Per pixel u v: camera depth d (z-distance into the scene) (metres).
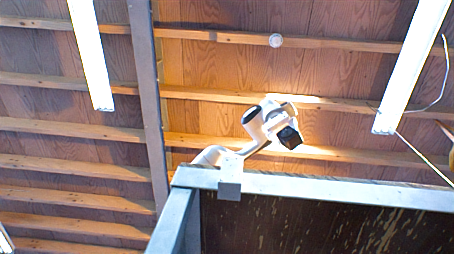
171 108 2.826
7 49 2.653
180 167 0.466
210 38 2.235
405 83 2.177
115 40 2.507
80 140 3.159
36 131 2.906
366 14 2.208
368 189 0.439
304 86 2.572
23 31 2.544
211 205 0.514
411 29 2.000
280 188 0.430
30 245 4.114
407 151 2.835
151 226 3.849
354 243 0.533
